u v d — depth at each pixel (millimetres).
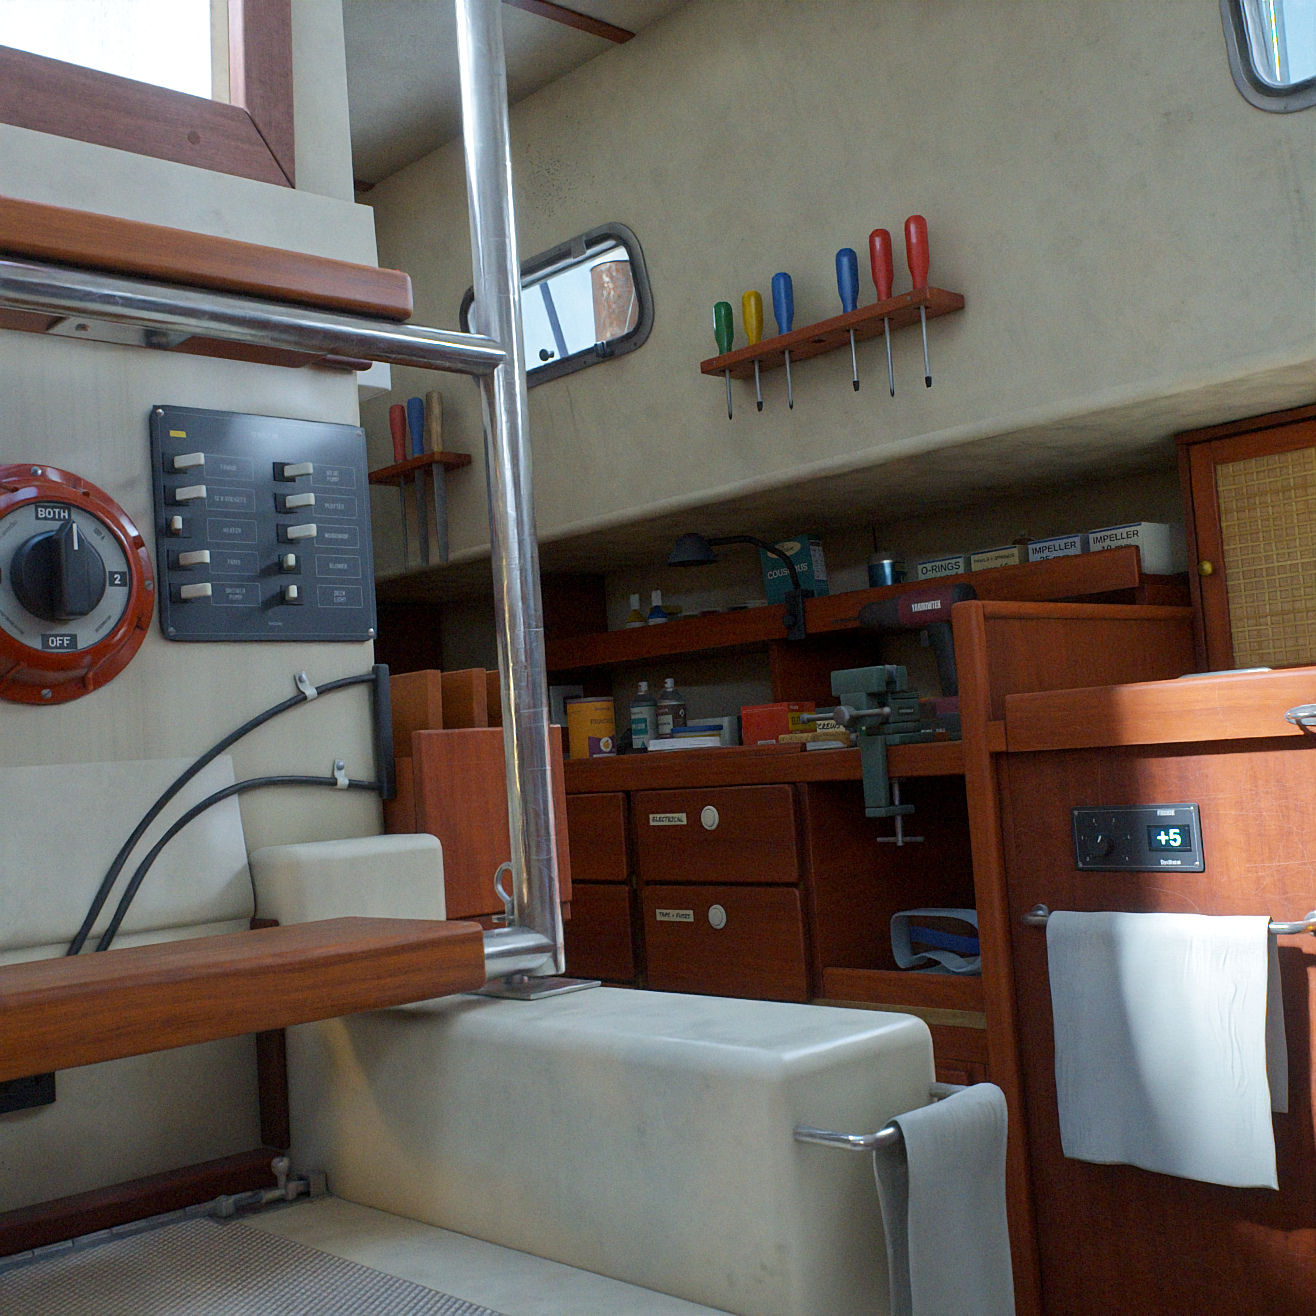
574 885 2350
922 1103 837
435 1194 973
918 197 2011
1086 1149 1632
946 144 1967
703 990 2148
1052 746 1702
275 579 1192
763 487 2300
